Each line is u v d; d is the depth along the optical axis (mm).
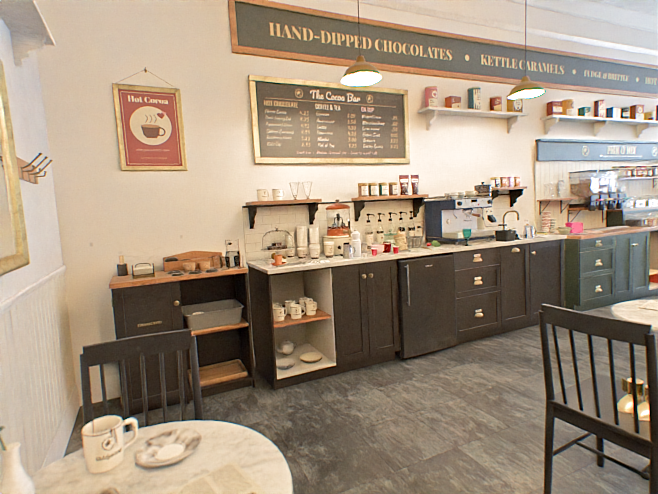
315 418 2534
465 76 4221
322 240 3654
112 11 2861
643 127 5533
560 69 4855
